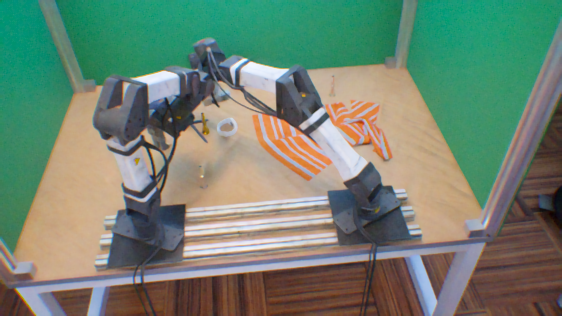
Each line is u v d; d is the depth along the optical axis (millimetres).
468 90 1398
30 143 1462
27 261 1292
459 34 1425
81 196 1464
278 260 1289
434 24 1605
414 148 1582
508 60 1170
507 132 1203
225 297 2060
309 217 1339
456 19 1436
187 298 2061
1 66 1328
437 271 2125
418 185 1458
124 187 1180
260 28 1800
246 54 1870
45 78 1610
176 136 1318
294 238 1287
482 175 1356
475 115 1367
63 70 1774
